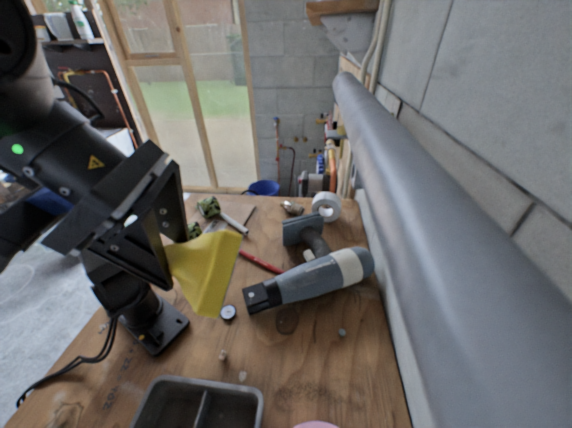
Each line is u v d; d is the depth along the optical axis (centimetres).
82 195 16.9
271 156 215.9
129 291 36.2
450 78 27.4
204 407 32.1
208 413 33.3
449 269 7.9
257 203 76.3
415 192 11.5
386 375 36.5
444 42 29.0
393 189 12.7
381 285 48.8
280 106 188.7
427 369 7.2
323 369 37.5
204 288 18.1
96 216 15.5
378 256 51.8
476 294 7.0
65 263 177.1
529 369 5.3
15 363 121.3
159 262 19.7
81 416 33.6
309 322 43.8
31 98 11.5
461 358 6.3
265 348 40.4
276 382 36.3
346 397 34.5
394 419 32.3
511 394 5.2
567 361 5.2
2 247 15.8
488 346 6.0
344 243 60.2
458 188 11.3
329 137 47.4
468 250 8.1
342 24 66.7
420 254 9.1
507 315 6.2
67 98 198.6
